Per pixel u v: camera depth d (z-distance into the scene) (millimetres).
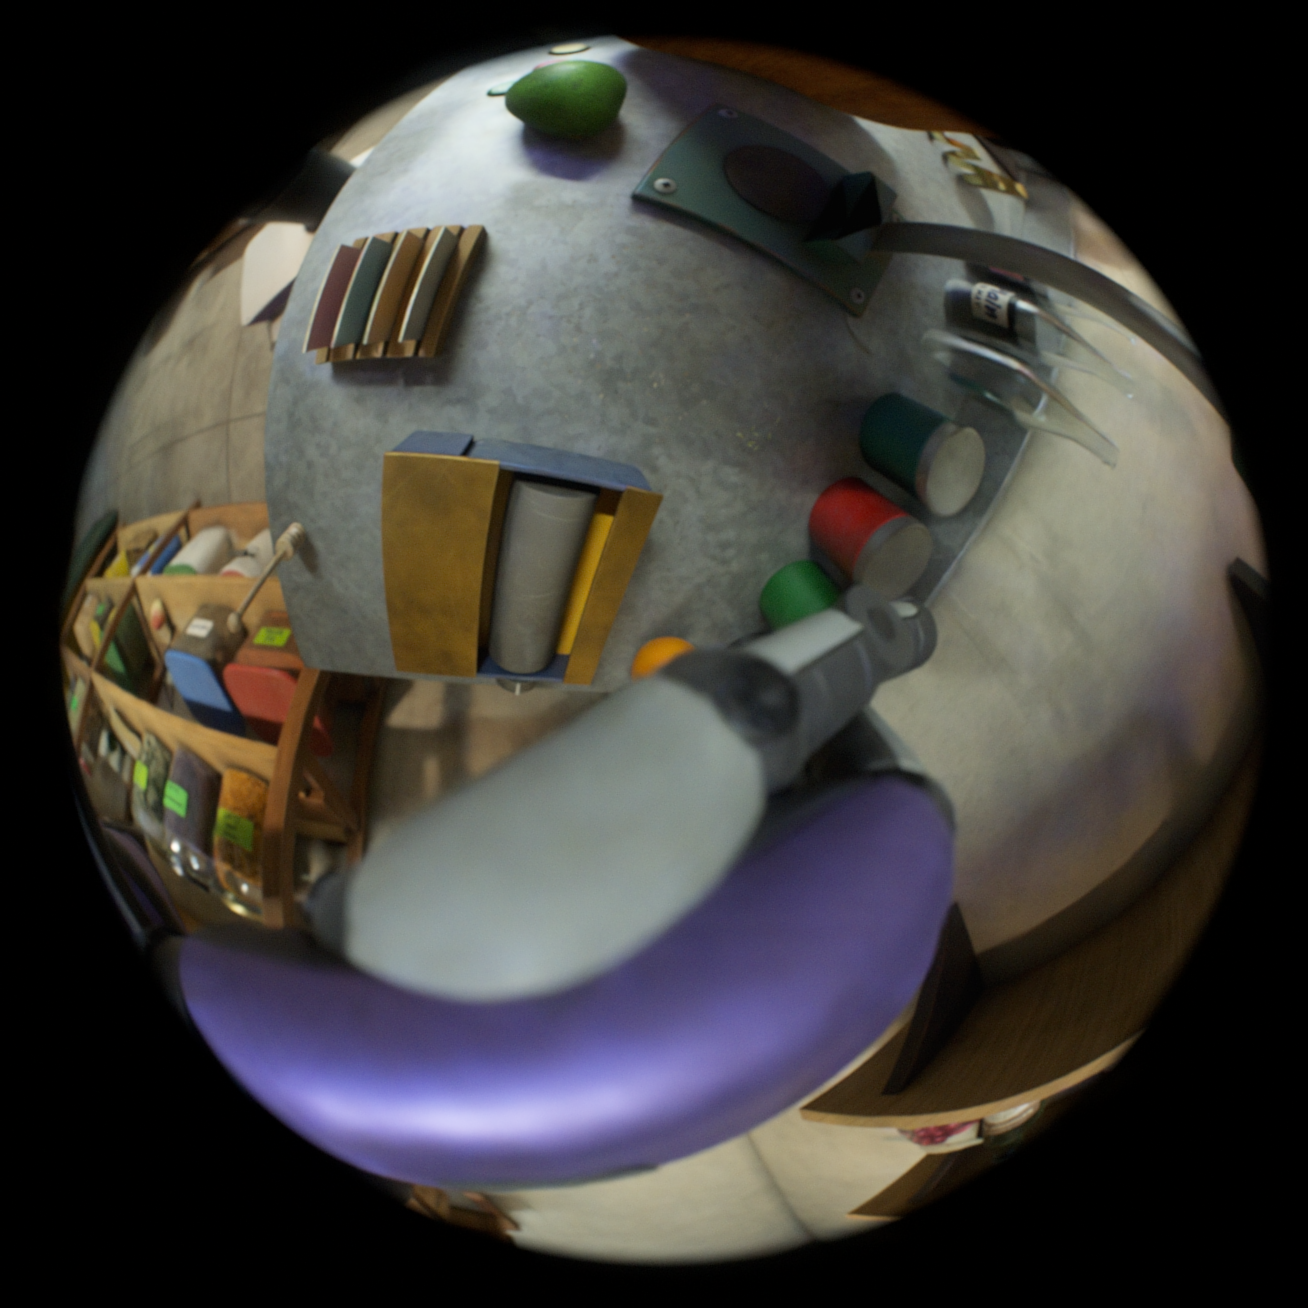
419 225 63
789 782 70
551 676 299
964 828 248
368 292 76
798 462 271
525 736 961
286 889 199
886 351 200
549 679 297
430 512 171
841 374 216
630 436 228
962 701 277
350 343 93
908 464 220
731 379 211
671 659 83
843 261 118
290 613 216
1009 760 221
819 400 232
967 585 277
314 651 253
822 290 155
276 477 137
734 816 50
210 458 334
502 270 117
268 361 302
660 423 226
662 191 87
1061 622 183
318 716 509
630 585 321
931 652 117
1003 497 229
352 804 573
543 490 188
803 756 74
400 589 197
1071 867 124
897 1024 209
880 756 77
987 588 256
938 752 294
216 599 372
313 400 119
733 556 328
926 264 123
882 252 118
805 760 163
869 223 82
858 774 76
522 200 78
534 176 62
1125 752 103
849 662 84
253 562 525
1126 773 97
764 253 134
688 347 188
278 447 124
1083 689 158
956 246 51
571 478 187
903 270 135
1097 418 95
